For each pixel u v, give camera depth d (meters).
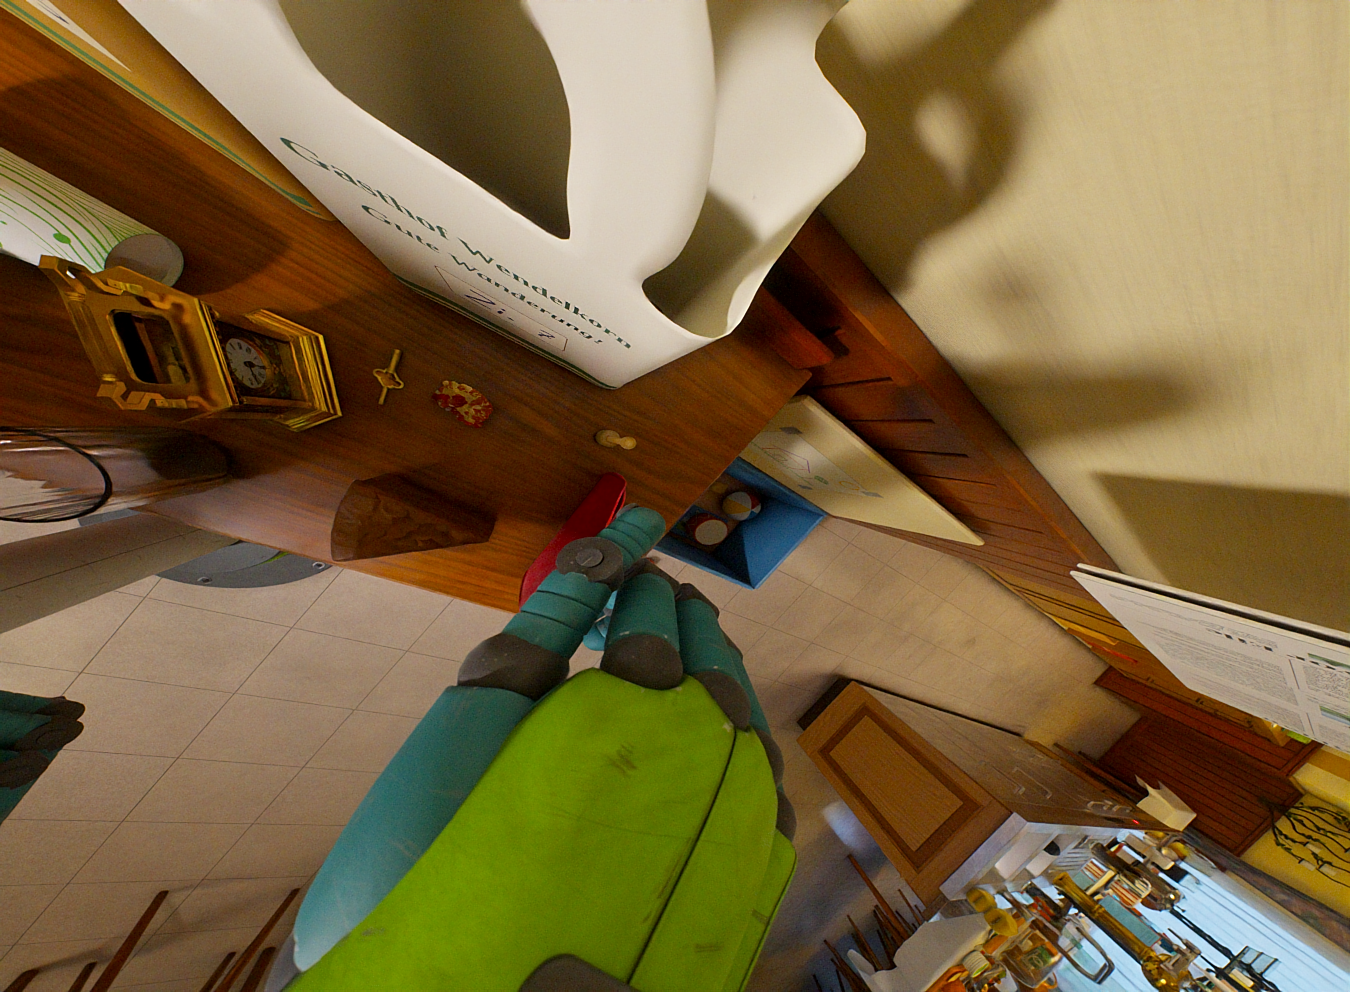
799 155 0.155
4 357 0.236
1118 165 0.177
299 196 0.231
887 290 0.316
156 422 0.268
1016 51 0.160
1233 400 0.257
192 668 1.087
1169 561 0.523
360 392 0.299
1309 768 2.494
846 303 0.307
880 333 0.325
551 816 0.051
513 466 0.355
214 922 1.385
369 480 0.283
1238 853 3.391
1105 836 1.744
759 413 0.420
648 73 0.056
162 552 0.709
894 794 1.587
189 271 0.249
